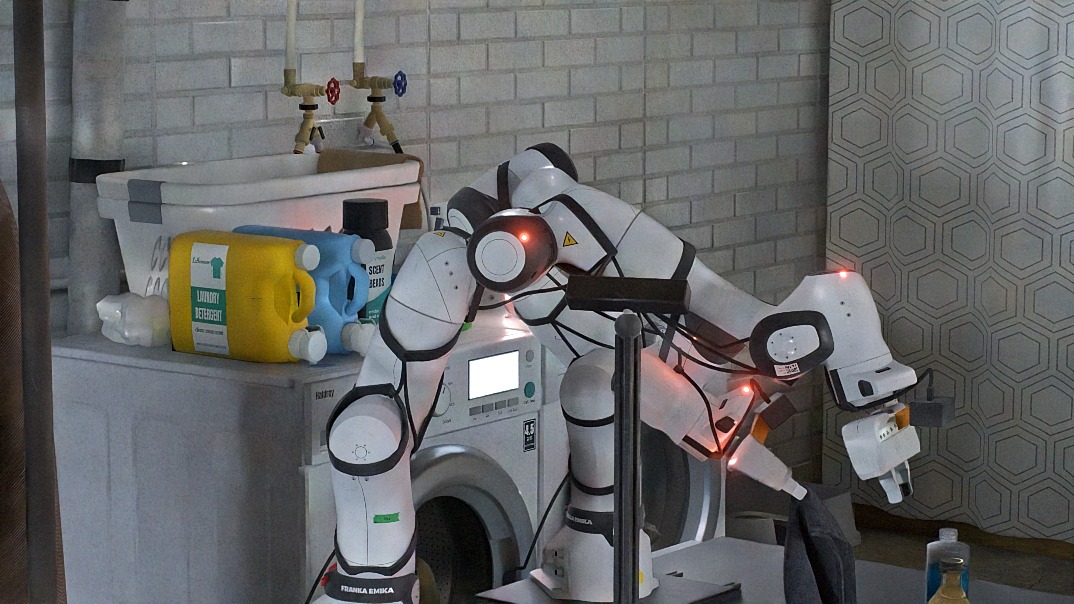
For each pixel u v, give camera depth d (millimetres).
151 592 4788
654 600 4011
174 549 4739
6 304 2514
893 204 7430
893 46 7393
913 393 7429
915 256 7376
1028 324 7206
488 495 4877
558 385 5105
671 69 6938
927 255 7363
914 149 7339
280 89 5693
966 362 7383
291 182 4949
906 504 7482
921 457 7445
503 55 6331
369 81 5801
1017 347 7221
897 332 7445
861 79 7472
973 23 7250
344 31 5844
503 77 6338
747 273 7342
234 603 4663
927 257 7363
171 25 5398
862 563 4360
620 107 6758
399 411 3564
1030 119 7127
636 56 6798
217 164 5282
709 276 3565
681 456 5547
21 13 2435
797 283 7574
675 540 5524
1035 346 7216
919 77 7305
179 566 4736
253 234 4828
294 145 5739
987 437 7315
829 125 7488
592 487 3993
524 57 6401
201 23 5470
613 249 3454
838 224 7528
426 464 4719
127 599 4828
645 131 6864
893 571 4305
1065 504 7247
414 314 3521
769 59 7341
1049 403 7235
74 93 5104
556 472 5135
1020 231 7176
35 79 2445
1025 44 7104
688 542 4522
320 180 5015
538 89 6459
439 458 4747
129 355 4762
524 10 6393
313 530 4549
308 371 4591
